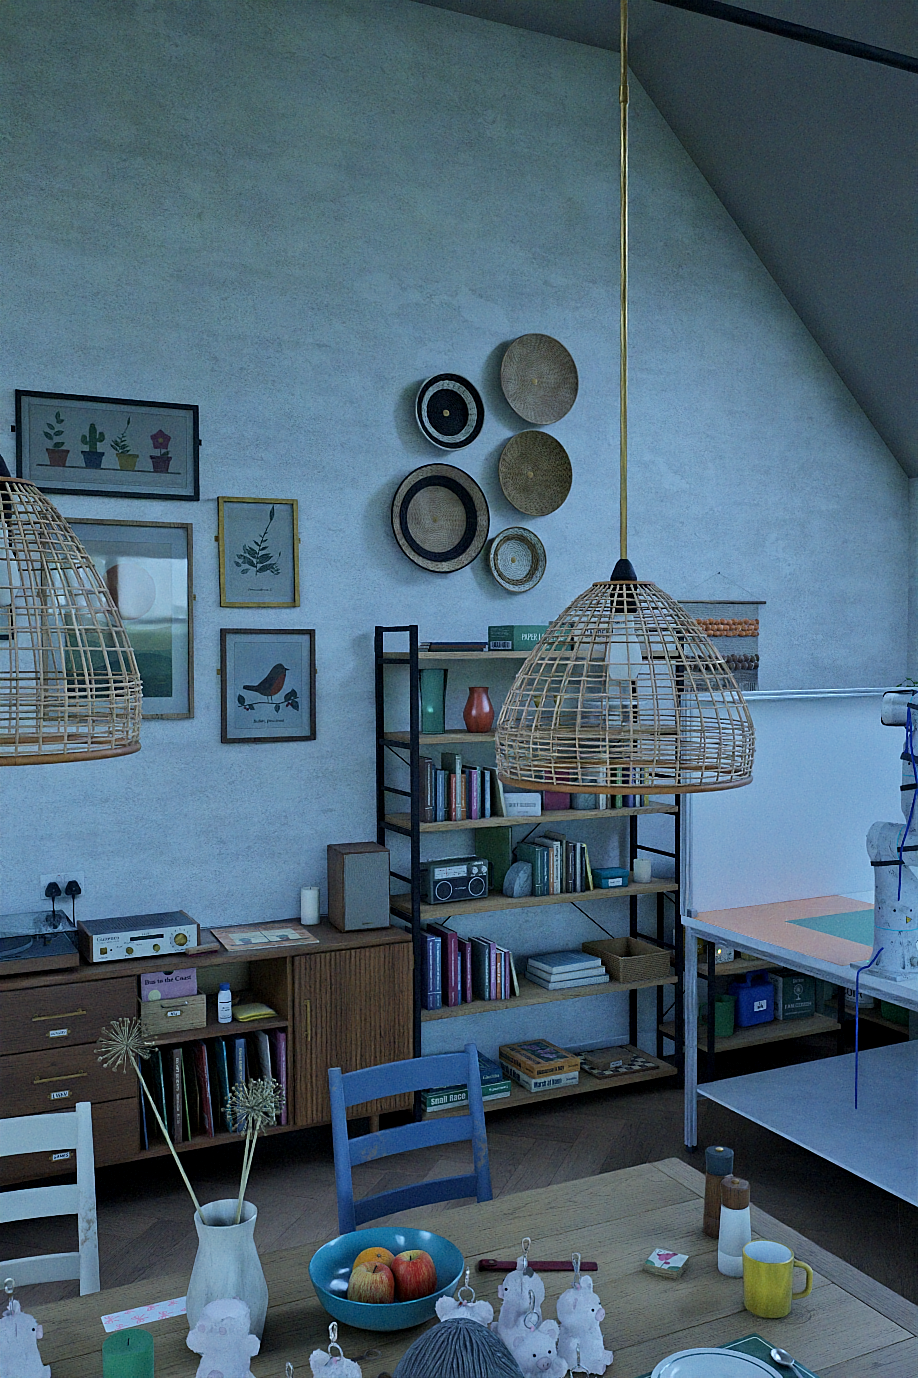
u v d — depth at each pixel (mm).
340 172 4623
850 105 4608
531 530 5052
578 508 5149
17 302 4134
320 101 4577
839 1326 1939
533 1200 2384
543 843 4861
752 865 4544
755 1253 2026
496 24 4888
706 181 5373
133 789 4372
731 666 5498
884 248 5013
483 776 4668
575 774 5195
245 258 4475
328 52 4583
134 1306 2009
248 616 4534
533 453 5033
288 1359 1858
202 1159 4378
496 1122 4702
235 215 4452
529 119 4971
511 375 4964
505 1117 4752
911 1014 5282
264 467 4538
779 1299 1956
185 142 4361
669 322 5316
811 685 5756
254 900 4588
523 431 4955
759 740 4535
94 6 4205
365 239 4678
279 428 4558
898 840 3559
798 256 5355
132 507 4331
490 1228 2271
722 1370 1799
